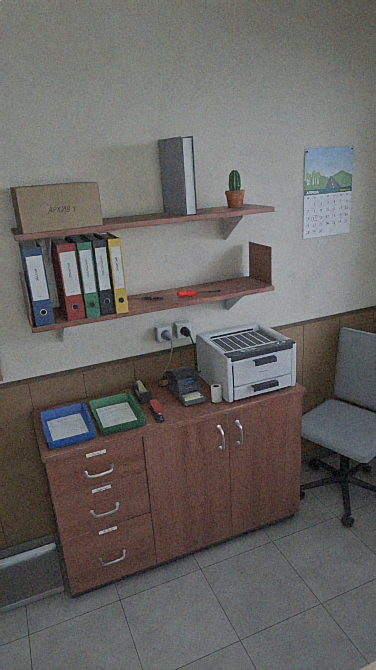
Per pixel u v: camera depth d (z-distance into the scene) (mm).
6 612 2129
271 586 2169
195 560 2338
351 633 1935
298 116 2282
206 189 2217
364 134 2452
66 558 2034
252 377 2140
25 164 1897
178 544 2253
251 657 1868
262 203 2349
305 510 2616
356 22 2250
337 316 2747
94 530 2048
